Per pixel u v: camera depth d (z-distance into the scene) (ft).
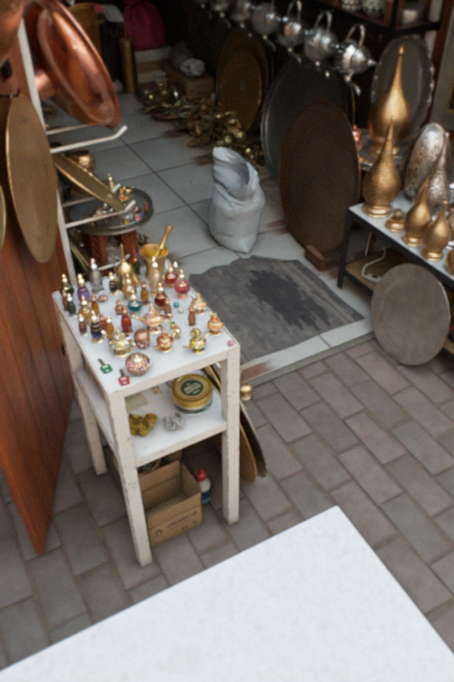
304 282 8.489
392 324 7.342
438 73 7.798
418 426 6.597
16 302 4.975
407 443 6.426
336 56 7.827
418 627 2.034
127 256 7.511
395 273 7.197
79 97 5.493
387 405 6.827
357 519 5.779
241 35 11.468
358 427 6.597
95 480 6.146
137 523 5.009
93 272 4.683
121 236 7.889
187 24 13.309
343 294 8.302
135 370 4.058
